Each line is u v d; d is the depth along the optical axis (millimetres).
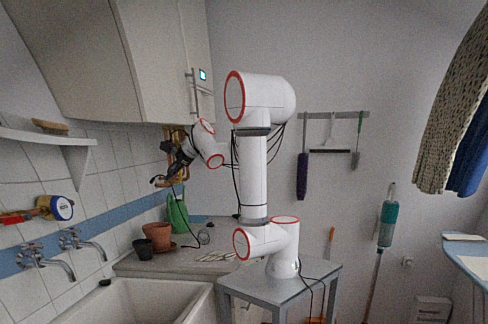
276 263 1190
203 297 1206
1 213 857
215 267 1364
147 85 1052
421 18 1602
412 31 1616
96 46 988
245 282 1176
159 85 1129
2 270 894
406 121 1762
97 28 971
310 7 1614
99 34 975
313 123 1827
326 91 1739
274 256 1185
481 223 1952
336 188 2003
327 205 2068
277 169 1993
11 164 924
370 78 1691
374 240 2147
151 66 1080
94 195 1241
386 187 1956
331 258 2260
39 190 995
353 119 1789
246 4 1641
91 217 1236
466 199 1928
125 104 1039
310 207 2090
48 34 1005
